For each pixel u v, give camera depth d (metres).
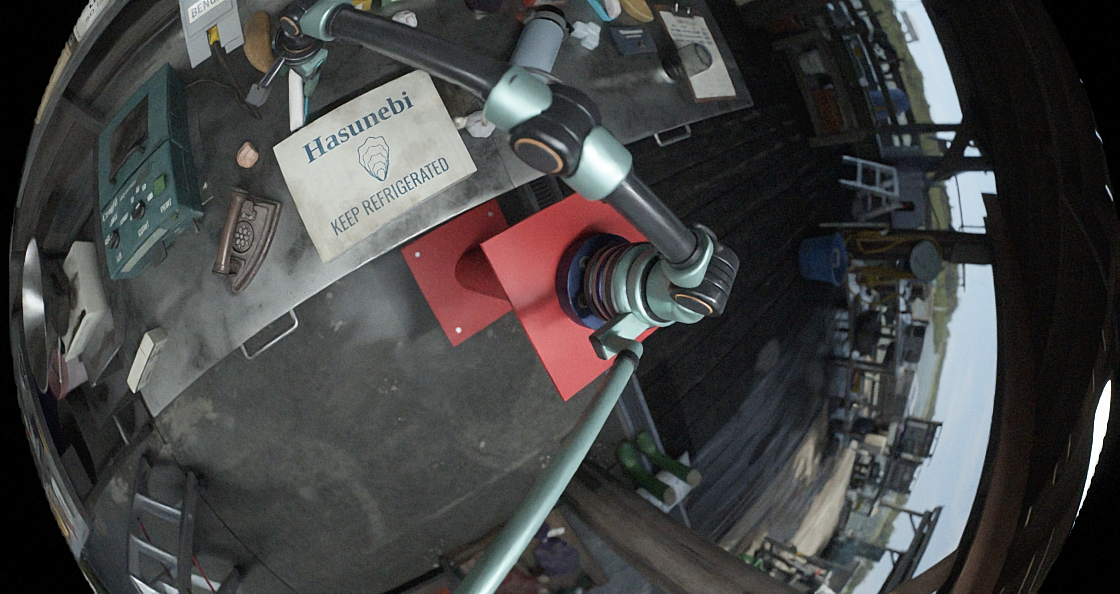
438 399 1.481
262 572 0.977
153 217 0.256
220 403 0.984
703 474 2.382
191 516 0.654
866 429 3.698
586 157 0.292
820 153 3.071
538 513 0.290
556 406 1.754
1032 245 0.562
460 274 1.382
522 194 1.599
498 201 1.550
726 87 0.933
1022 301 0.706
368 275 1.317
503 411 1.626
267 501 1.069
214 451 0.943
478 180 0.631
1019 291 0.762
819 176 3.038
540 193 1.703
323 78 0.469
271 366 1.123
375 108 0.463
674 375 2.115
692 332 2.160
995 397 0.738
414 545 1.430
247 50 0.345
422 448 1.453
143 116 0.198
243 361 1.054
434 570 1.477
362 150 0.463
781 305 2.683
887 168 2.896
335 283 1.252
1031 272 0.604
